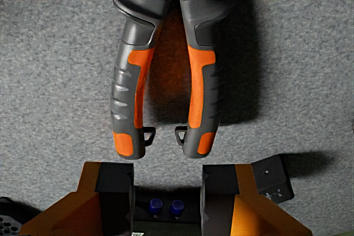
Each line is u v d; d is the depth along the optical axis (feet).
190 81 1.006
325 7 0.894
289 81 1.030
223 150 1.179
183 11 0.809
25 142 1.098
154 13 0.793
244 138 1.153
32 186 1.222
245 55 0.967
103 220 0.439
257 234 0.404
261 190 1.162
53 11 0.851
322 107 1.099
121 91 0.902
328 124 1.145
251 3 0.877
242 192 0.425
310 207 1.418
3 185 1.211
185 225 1.238
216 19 0.804
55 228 0.376
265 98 1.061
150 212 1.229
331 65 1.005
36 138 1.091
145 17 0.789
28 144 1.103
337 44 0.964
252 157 1.210
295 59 0.985
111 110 0.957
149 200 1.252
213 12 0.797
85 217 0.412
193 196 1.296
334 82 1.043
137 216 1.208
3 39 0.883
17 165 1.156
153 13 0.793
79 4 0.846
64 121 1.059
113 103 0.931
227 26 0.911
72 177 1.207
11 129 1.062
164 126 1.098
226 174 0.450
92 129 1.085
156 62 0.961
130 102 0.917
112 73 0.972
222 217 0.437
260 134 1.148
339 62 1.001
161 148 1.153
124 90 0.899
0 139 1.083
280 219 0.387
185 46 0.938
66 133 1.087
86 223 0.415
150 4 0.783
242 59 0.974
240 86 1.029
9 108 1.015
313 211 1.437
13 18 0.851
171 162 1.195
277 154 1.207
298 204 1.397
